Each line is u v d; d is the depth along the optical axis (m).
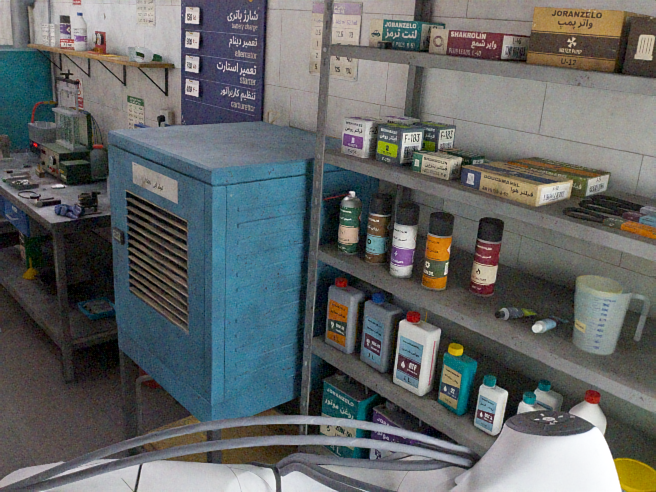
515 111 1.833
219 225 1.795
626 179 1.627
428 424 1.897
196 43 2.967
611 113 1.627
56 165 3.774
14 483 0.416
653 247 1.198
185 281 1.987
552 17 1.345
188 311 1.988
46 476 0.410
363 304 1.982
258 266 1.934
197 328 1.950
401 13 2.081
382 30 1.705
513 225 1.904
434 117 2.055
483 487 0.484
